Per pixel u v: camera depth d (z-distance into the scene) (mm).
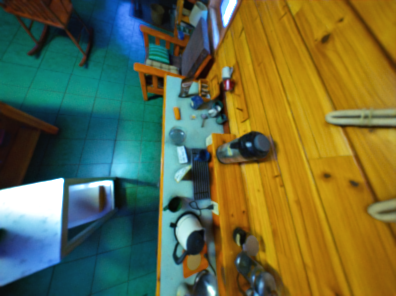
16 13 1145
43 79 1399
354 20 365
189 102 1022
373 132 325
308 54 480
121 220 1285
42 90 1364
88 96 1524
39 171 1165
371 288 318
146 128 1680
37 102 1316
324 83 428
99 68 1683
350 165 361
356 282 342
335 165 392
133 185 1421
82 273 1076
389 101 304
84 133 1392
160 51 1540
